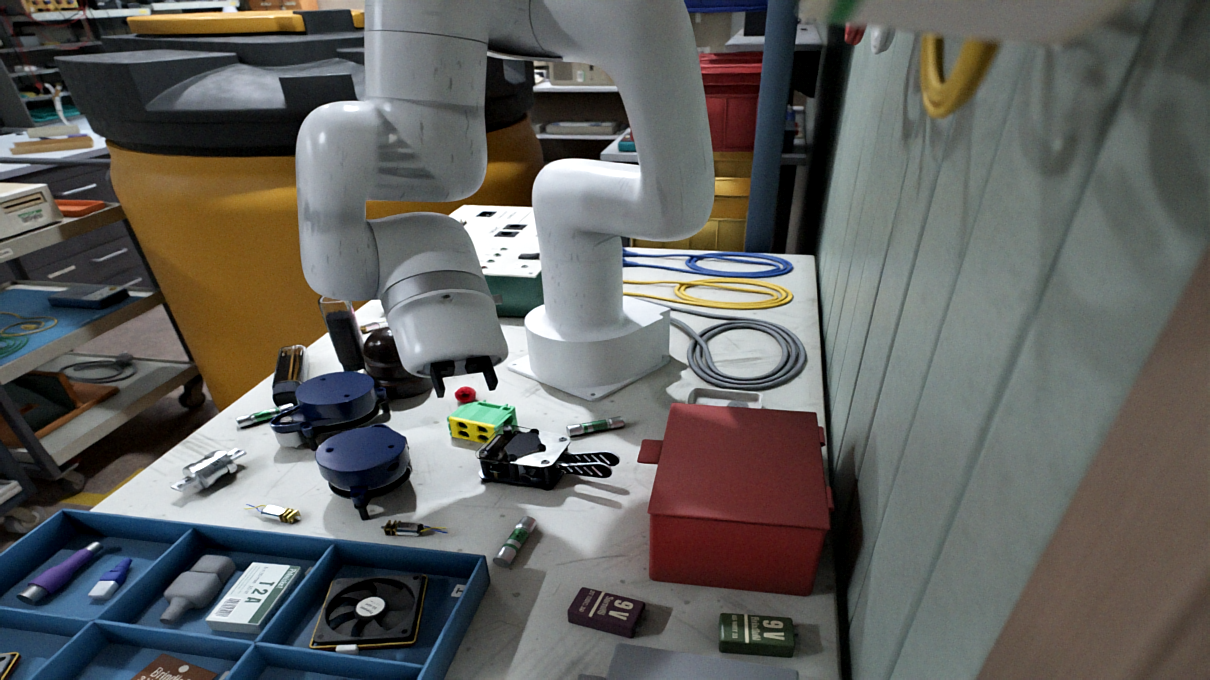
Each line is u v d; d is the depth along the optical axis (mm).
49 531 565
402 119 495
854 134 850
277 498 631
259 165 1404
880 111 651
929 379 357
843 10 105
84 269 2726
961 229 333
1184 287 153
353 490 591
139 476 665
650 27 493
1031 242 242
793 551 487
